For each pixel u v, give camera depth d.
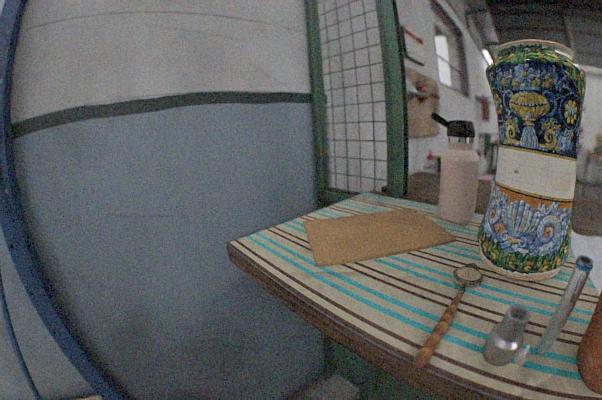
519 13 4.573
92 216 0.371
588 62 3.177
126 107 0.392
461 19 1.946
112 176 0.394
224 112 0.542
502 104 0.197
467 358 0.127
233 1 0.491
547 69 0.129
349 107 0.833
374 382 0.753
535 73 0.141
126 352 0.417
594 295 0.112
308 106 0.709
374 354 0.167
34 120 0.255
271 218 0.679
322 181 0.764
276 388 0.800
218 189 0.562
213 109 0.523
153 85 0.421
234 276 0.621
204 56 0.481
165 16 0.396
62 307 0.313
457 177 0.345
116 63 0.355
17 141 0.233
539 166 0.167
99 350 0.366
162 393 0.478
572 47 3.413
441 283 0.225
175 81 0.451
